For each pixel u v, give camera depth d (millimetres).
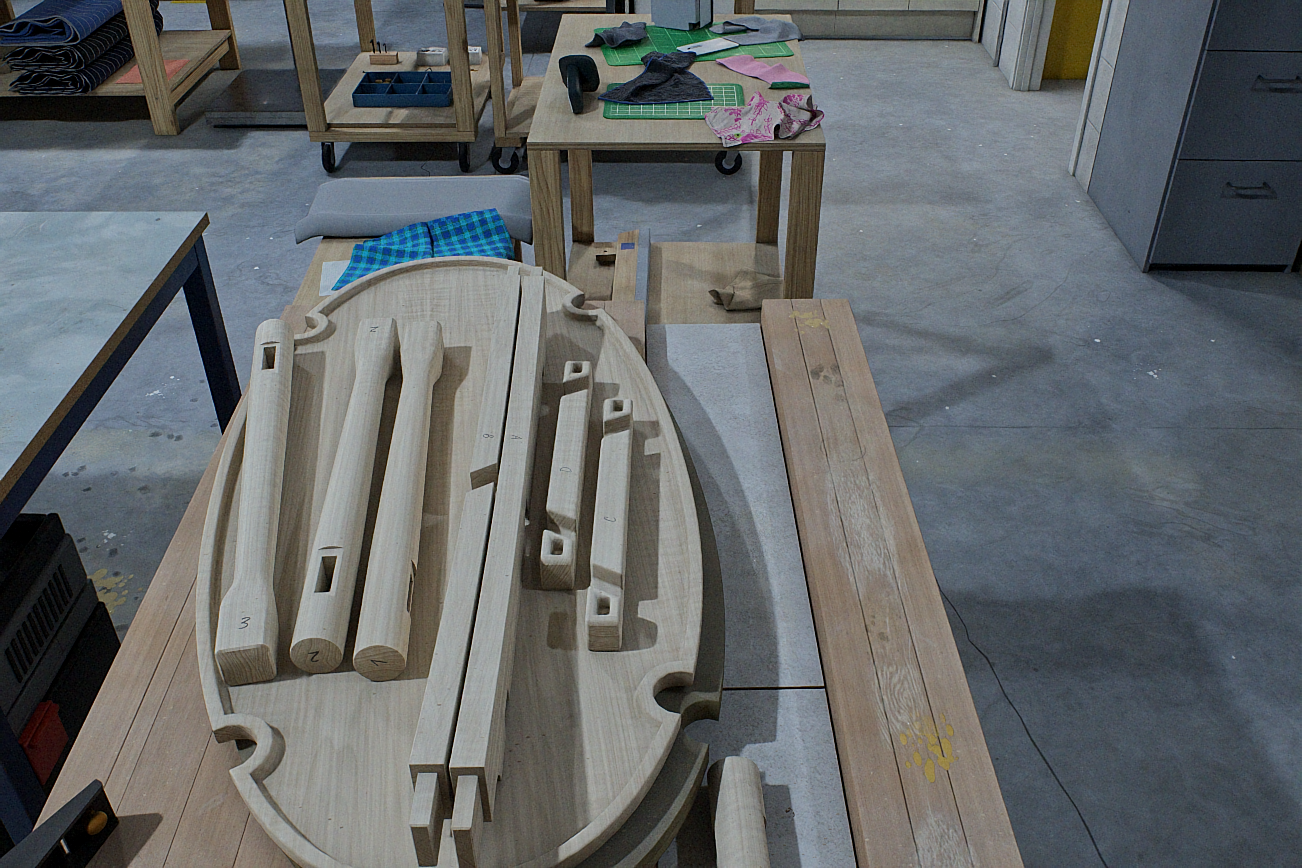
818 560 1223
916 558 1225
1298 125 3324
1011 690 2234
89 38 4501
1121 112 3799
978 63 5285
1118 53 3825
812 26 5560
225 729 977
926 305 3458
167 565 1218
